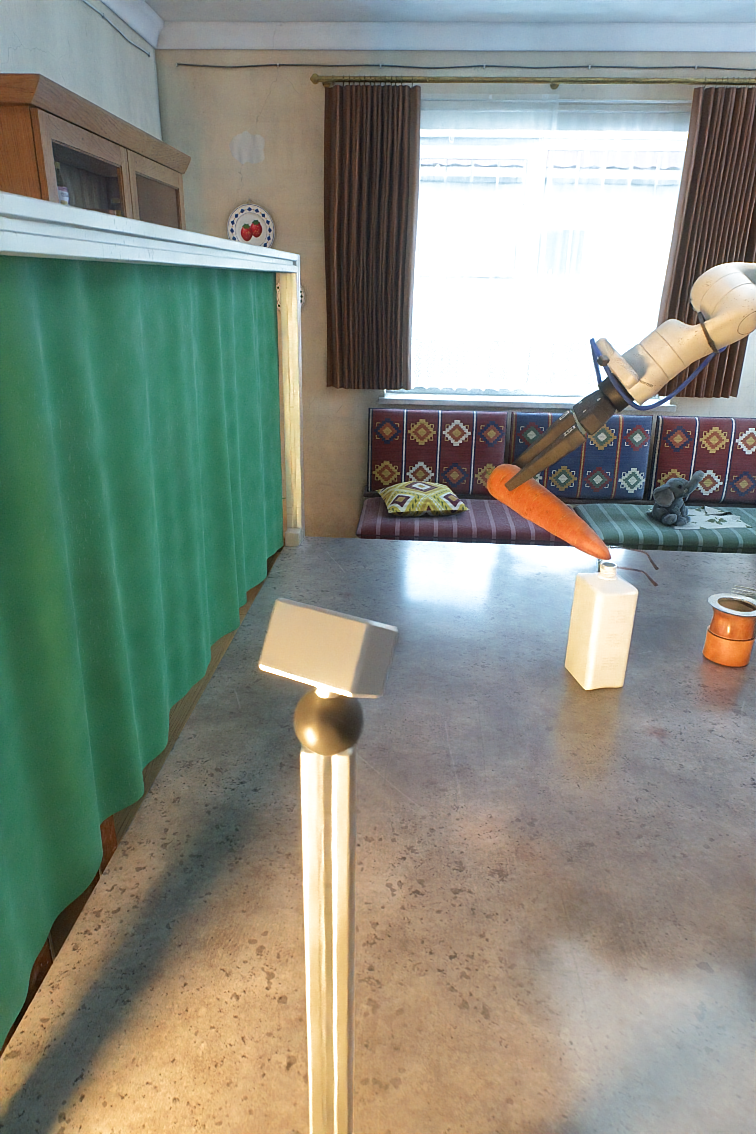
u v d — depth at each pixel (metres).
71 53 2.570
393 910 0.778
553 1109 0.593
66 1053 0.629
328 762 0.288
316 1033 0.338
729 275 0.969
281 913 0.772
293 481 1.824
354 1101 0.596
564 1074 0.619
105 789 0.891
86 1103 0.591
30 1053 0.628
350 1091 0.357
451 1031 0.653
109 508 0.846
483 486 3.825
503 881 0.818
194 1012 0.666
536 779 0.988
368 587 1.597
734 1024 0.664
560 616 1.474
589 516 3.617
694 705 1.169
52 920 0.753
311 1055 0.344
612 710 1.151
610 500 3.840
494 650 1.333
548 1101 0.599
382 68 3.336
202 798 0.940
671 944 0.744
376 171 3.395
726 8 2.978
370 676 0.263
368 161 3.389
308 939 0.317
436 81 3.274
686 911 0.783
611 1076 0.618
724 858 0.857
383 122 3.329
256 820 0.903
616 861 0.850
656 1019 0.667
